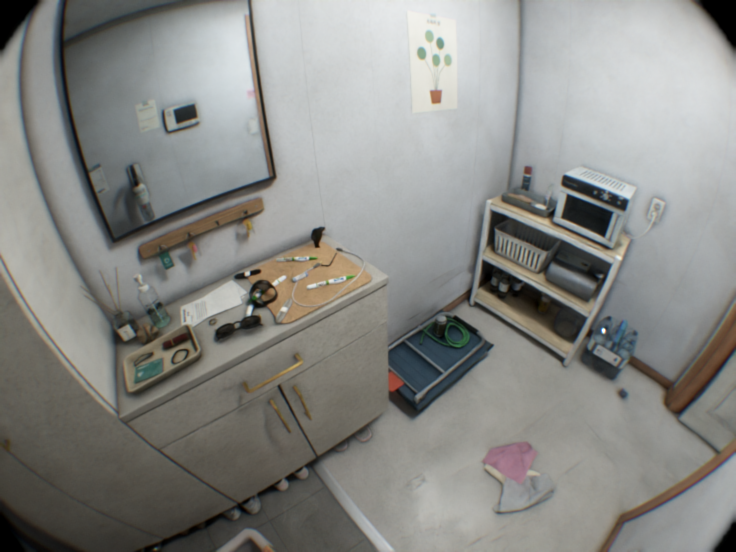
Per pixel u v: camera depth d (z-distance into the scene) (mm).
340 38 747
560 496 975
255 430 812
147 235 693
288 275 888
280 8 595
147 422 553
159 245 716
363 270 885
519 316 1789
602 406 1290
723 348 784
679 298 1086
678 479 791
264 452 892
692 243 941
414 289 1635
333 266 911
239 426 760
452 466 1192
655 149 944
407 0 781
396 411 1456
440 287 1807
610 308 1503
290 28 647
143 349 638
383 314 935
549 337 1622
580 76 1082
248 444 821
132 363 620
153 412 556
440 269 1712
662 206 1013
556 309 1806
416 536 952
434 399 1494
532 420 1317
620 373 1429
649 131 929
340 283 841
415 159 1196
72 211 518
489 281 2094
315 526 1003
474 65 1126
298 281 861
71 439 417
